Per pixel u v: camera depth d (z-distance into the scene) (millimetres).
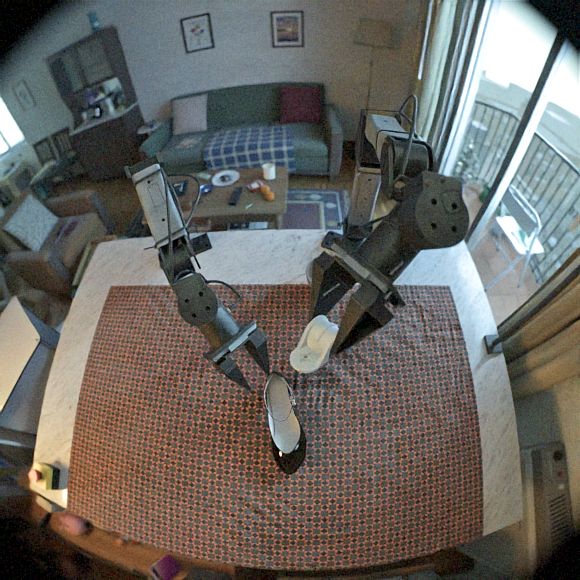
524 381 646
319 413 583
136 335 698
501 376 588
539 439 648
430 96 1278
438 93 1277
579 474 406
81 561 427
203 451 534
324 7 1464
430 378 610
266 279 790
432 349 652
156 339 692
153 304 753
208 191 1720
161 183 439
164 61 1872
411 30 1424
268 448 541
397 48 1742
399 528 411
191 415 582
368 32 1425
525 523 448
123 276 819
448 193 209
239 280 791
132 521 412
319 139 2108
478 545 613
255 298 755
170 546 388
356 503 460
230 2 1406
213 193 1711
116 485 462
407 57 1679
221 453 533
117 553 544
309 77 2161
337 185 2394
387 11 1413
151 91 2161
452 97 1272
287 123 2306
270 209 1588
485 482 437
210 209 1618
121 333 701
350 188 2368
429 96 1280
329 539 413
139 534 395
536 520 413
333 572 570
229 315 464
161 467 504
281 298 753
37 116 1975
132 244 900
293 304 741
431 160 276
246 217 1662
